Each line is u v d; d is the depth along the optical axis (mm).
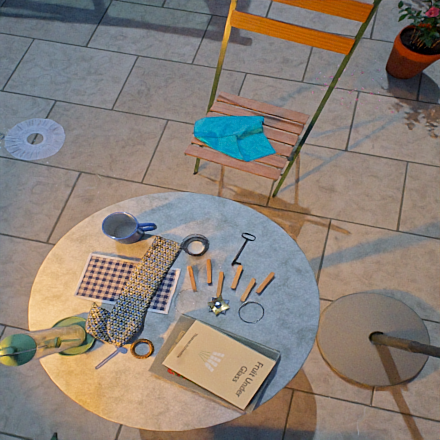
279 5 2175
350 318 1497
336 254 1655
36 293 899
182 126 1888
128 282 896
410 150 1839
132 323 852
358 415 1433
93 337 855
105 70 2010
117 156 1828
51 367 842
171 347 829
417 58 1770
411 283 1610
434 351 1055
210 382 787
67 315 881
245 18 1156
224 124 1365
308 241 1676
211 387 783
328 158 1822
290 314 881
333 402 1449
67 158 1825
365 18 1055
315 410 1439
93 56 2043
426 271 1628
